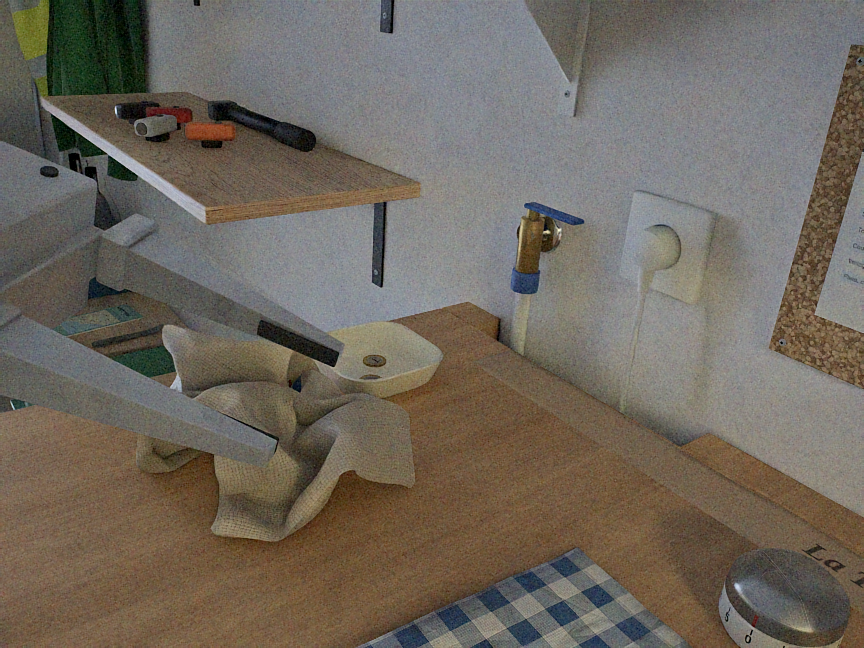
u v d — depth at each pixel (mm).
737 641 429
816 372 564
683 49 598
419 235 951
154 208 1855
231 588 448
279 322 274
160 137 1040
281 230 1280
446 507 534
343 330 732
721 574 488
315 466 542
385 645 412
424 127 896
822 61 513
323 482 483
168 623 420
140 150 988
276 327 273
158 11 1553
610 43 654
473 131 826
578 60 681
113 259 277
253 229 1377
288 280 1298
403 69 906
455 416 649
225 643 411
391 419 553
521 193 785
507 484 564
